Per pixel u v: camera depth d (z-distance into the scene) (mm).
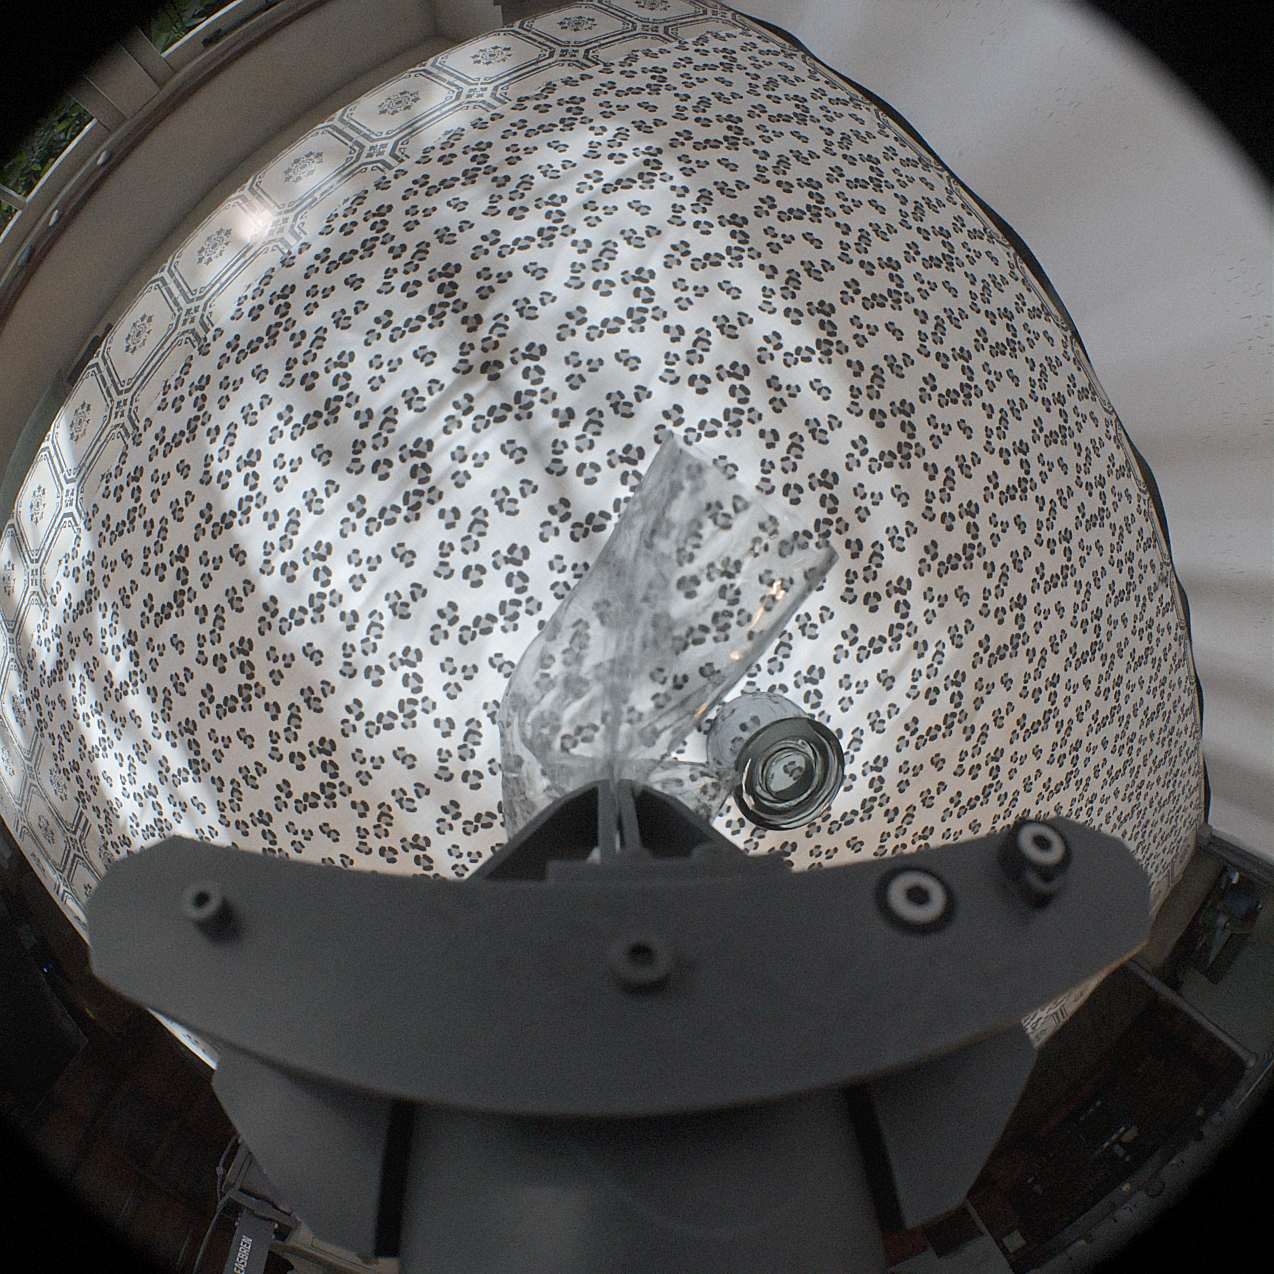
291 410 295
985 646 368
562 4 477
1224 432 230
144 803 317
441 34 555
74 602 286
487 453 315
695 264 307
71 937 764
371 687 327
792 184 301
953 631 362
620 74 269
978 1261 1268
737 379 322
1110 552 374
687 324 314
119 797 314
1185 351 221
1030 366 340
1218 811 458
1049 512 359
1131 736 411
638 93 275
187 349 273
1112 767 412
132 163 328
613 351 312
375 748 333
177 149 396
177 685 310
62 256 350
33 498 262
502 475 317
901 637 358
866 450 337
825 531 342
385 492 311
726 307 314
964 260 321
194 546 298
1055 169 211
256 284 273
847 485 339
